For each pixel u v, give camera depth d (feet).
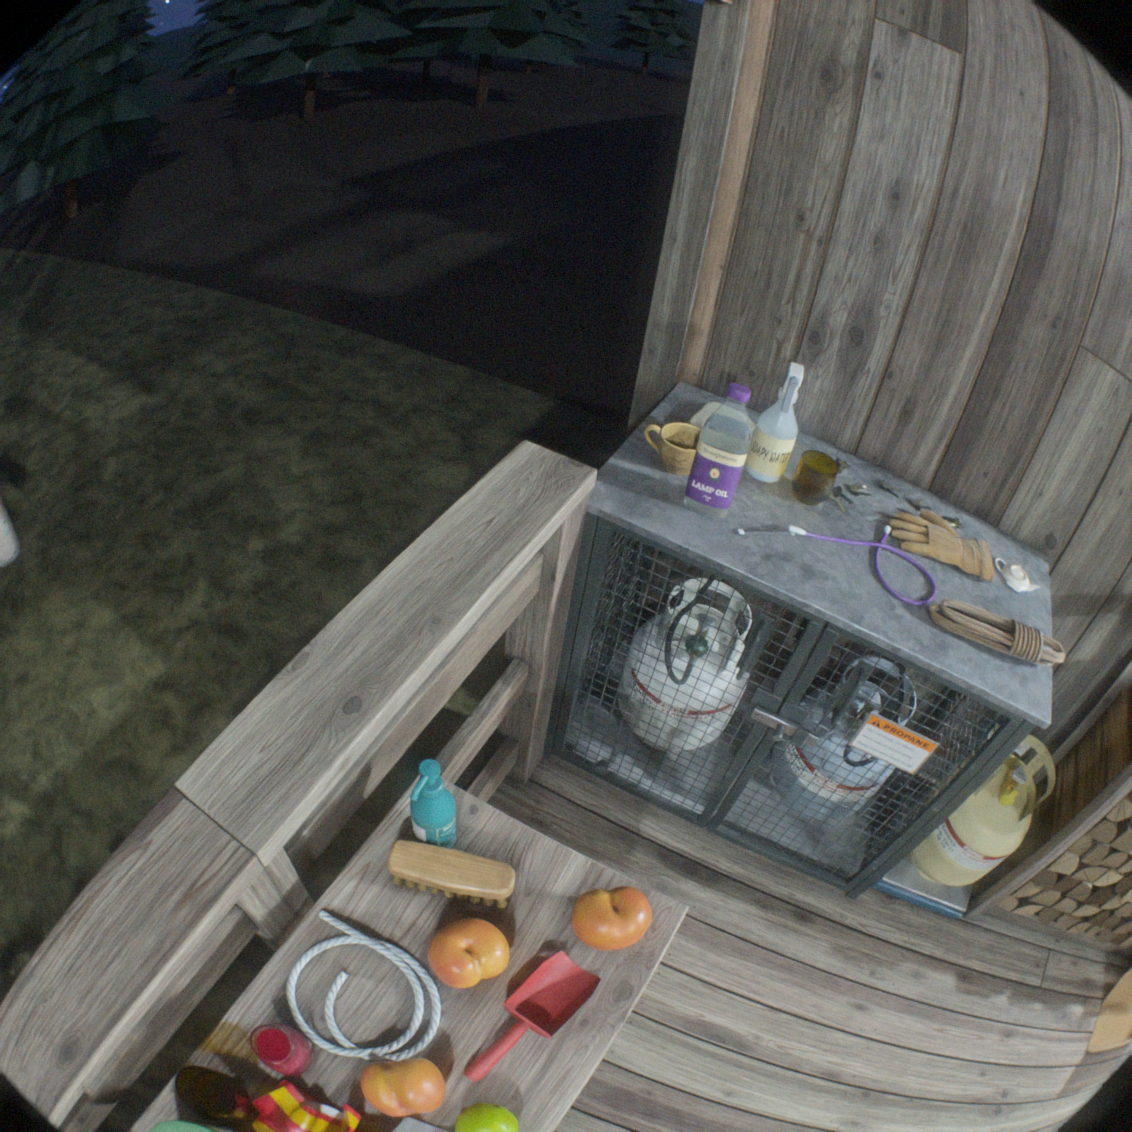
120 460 8.410
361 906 2.585
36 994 1.474
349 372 10.257
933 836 4.958
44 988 1.513
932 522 4.378
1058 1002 4.286
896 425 4.612
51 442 8.587
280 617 6.950
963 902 5.121
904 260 3.865
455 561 3.223
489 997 2.384
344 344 10.860
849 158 3.615
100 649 6.306
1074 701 4.933
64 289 12.763
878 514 4.447
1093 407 3.613
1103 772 4.111
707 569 4.096
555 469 3.760
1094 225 2.837
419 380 10.235
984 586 4.088
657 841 5.709
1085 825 3.874
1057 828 4.504
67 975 1.602
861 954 4.989
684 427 4.459
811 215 4.018
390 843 2.806
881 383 4.498
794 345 4.676
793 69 3.370
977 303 3.749
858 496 4.554
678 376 5.290
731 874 5.529
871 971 4.866
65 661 6.110
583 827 5.745
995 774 4.497
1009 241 3.344
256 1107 1.771
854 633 3.752
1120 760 3.890
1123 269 2.873
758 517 4.252
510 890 2.585
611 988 2.457
